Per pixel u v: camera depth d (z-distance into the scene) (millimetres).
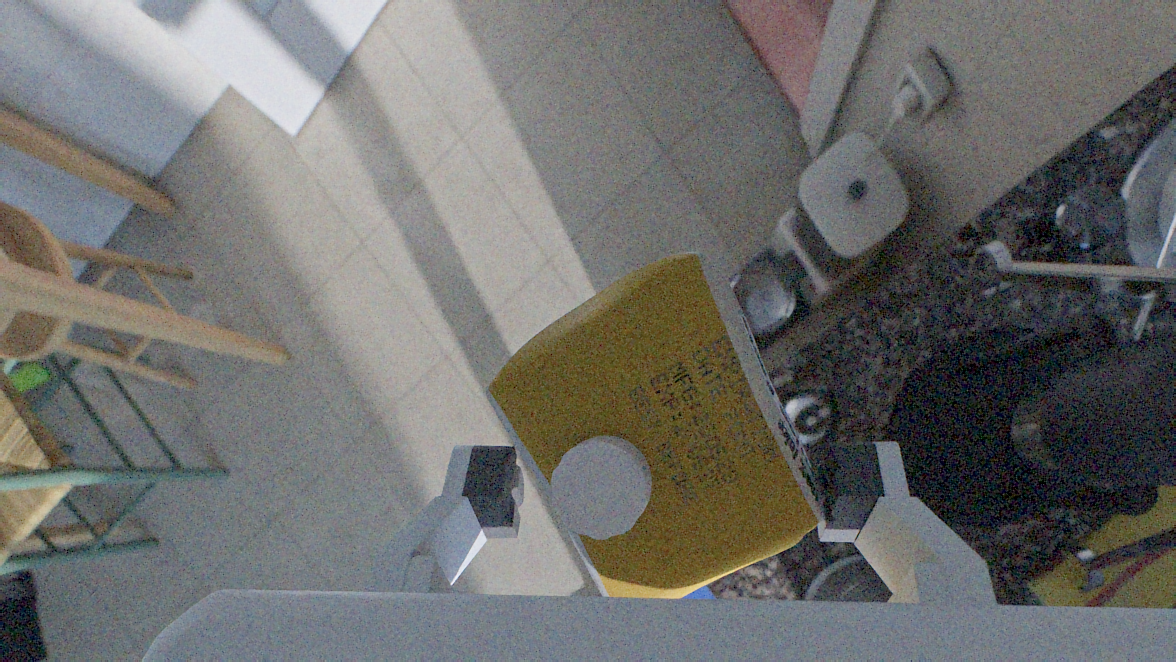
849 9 882
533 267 1393
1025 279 385
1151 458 297
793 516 134
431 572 127
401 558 130
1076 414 334
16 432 1231
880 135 1026
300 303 1506
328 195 1434
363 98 1372
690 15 1229
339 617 115
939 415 511
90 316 1049
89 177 1307
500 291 1418
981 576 115
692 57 1245
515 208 1370
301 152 1422
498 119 1334
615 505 128
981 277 497
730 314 124
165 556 1747
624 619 110
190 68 1335
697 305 121
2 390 1214
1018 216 484
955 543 119
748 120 1254
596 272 1372
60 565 1818
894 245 1212
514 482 151
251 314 1535
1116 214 443
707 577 141
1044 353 489
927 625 104
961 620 104
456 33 1309
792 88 1228
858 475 130
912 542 123
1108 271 322
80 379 1661
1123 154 463
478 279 1420
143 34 1226
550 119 1317
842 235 1008
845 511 133
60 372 1358
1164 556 516
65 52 1171
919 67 810
